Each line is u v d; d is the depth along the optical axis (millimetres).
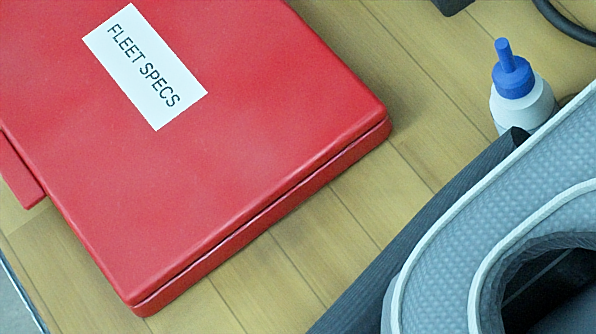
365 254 833
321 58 877
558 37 870
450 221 695
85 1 955
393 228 837
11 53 950
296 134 855
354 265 832
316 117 857
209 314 842
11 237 910
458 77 876
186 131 878
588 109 691
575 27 859
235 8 916
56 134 906
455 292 664
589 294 697
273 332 825
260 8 910
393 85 886
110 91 911
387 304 701
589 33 855
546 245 660
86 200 874
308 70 876
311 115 858
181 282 845
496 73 792
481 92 866
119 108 902
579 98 699
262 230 856
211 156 864
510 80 787
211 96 886
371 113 848
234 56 897
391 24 910
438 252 680
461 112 863
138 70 912
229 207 842
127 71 915
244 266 852
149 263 839
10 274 1014
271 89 876
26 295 1000
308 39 887
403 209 841
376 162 862
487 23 890
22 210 918
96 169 883
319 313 823
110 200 869
